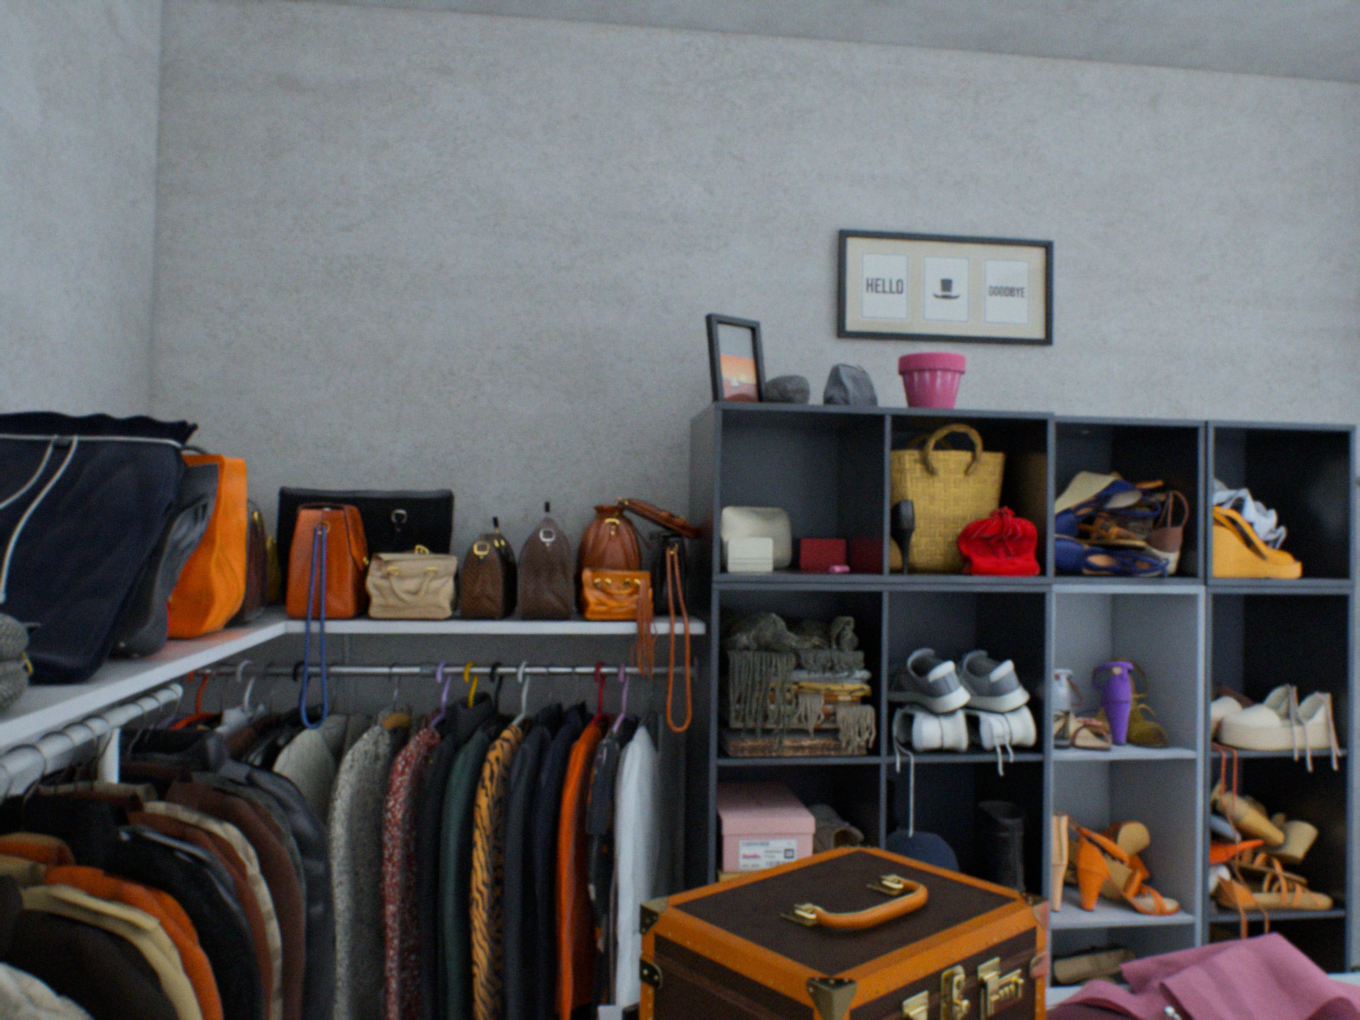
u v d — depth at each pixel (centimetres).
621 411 242.6
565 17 240.9
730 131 246.9
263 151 233.4
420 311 237.2
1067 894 227.7
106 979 99.0
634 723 227.6
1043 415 208.9
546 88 241.6
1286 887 220.7
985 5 232.2
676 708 243.0
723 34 247.1
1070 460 249.0
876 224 251.0
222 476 163.4
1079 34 244.9
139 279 222.3
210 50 232.4
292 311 233.7
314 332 234.2
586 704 240.4
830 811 226.3
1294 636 236.2
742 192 247.0
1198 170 261.8
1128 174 259.4
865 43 251.4
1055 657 247.4
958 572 220.2
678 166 245.2
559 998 193.3
